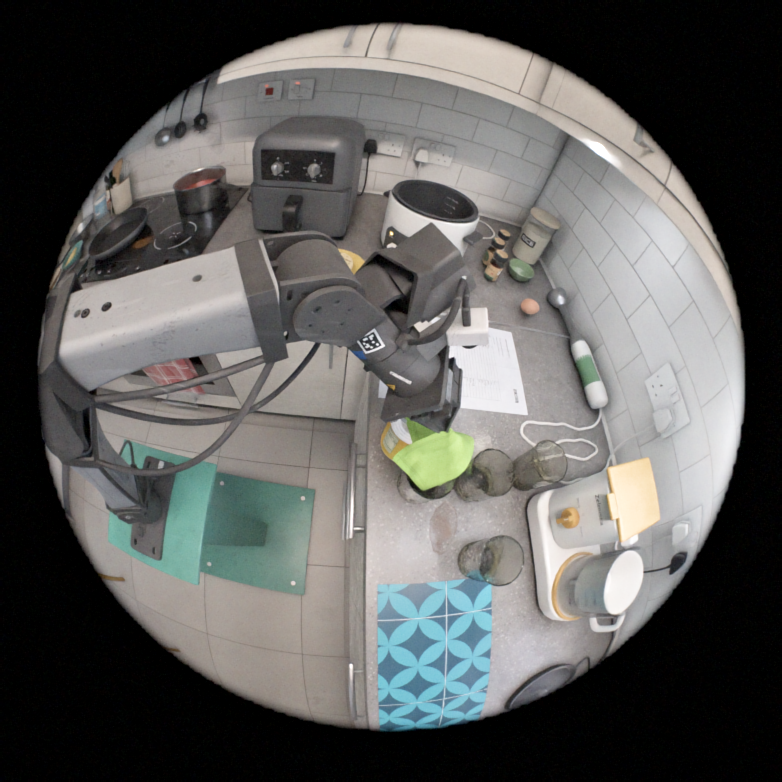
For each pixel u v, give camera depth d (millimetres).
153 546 363
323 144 570
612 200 615
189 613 858
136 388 1133
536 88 427
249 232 789
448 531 483
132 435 1213
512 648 373
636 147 231
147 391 157
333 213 730
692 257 375
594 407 669
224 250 171
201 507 435
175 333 143
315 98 686
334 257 191
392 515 483
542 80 394
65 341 97
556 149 801
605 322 695
